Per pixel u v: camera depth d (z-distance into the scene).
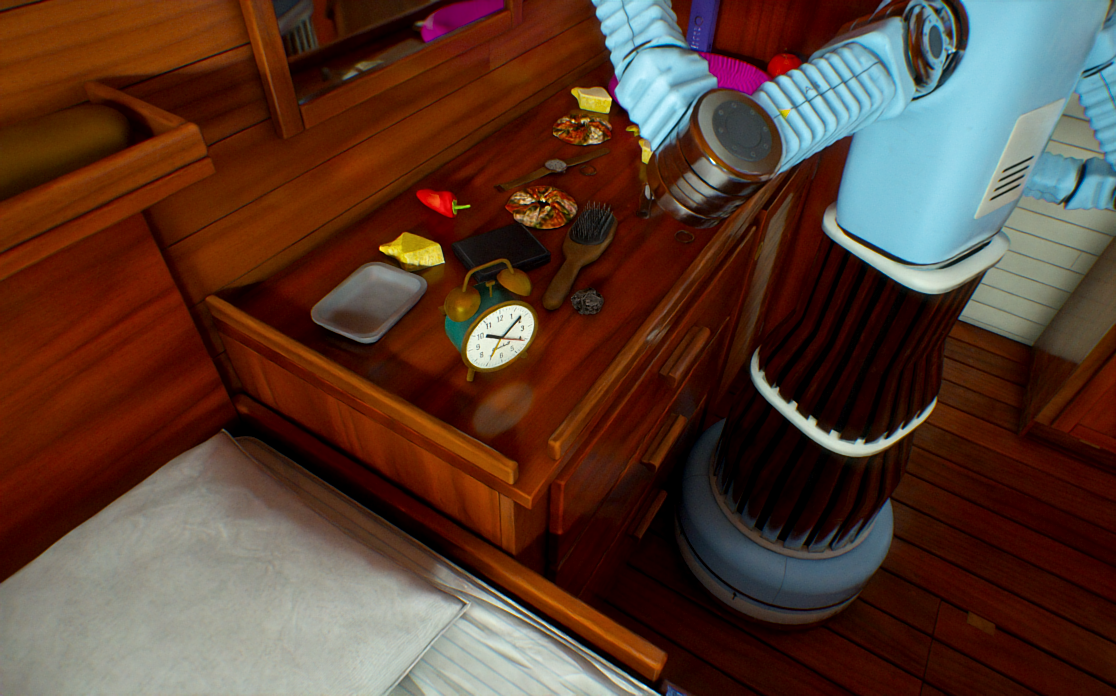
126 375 0.763
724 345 1.462
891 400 1.076
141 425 0.807
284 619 0.633
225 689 0.583
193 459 0.785
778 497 1.258
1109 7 0.865
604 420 0.851
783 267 1.775
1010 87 0.744
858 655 1.463
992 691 1.425
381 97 0.956
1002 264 2.100
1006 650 1.489
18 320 0.640
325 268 0.928
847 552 1.366
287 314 0.859
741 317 1.502
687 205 0.581
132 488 0.766
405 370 0.802
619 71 0.590
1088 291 1.895
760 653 1.453
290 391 0.860
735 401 1.358
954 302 0.989
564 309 0.895
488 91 1.168
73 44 0.605
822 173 1.569
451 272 0.937
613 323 0.881
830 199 1.596
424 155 1.089
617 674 0.733
